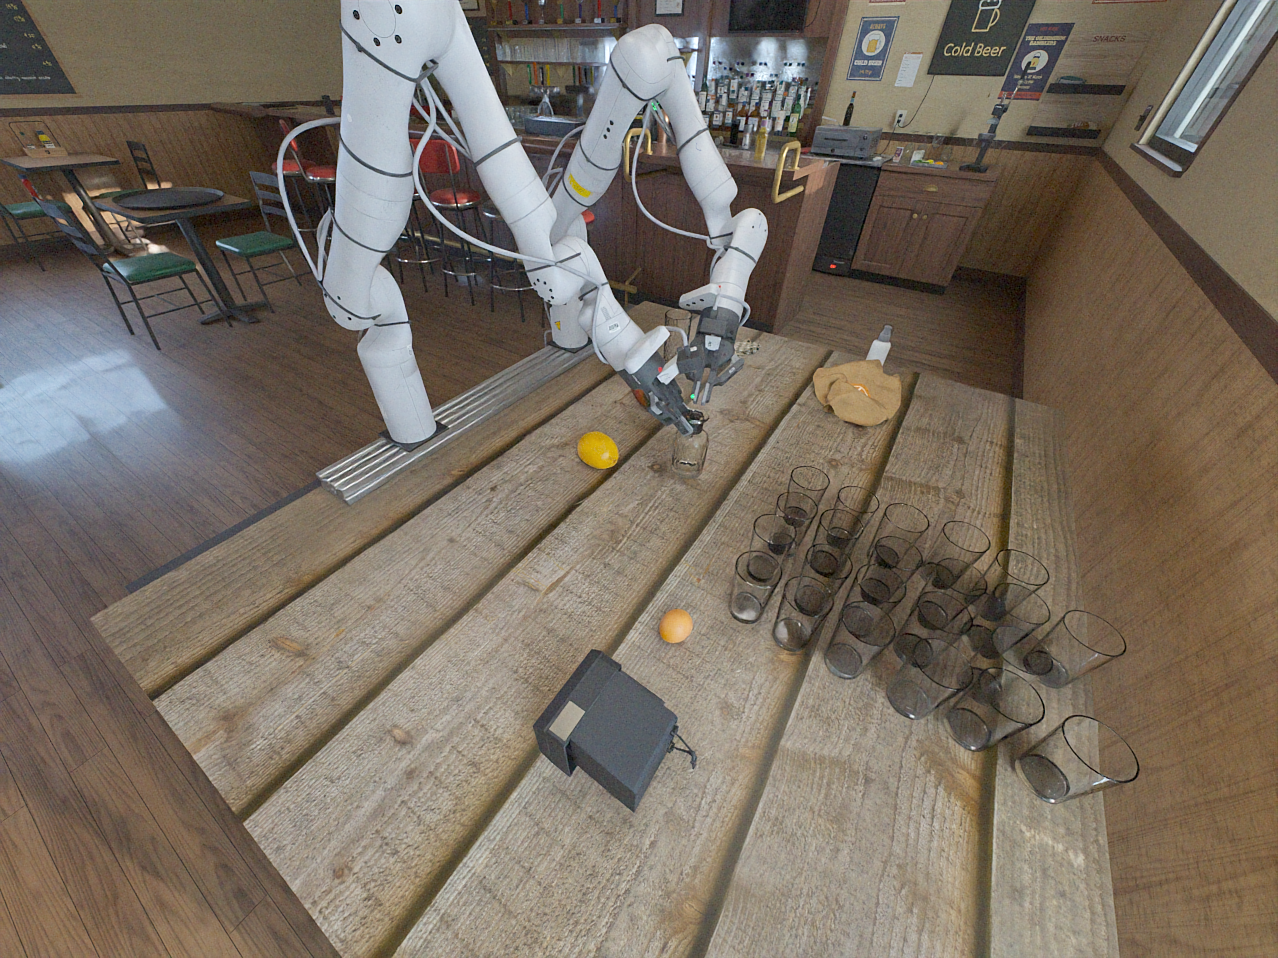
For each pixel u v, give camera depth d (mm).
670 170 3085
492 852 499
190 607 714
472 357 3076
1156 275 1648
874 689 641
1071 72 3429
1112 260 2164
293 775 549
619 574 777
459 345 3204
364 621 702
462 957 440
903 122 4078
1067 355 2190
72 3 4091
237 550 798
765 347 1432
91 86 4334
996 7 3445
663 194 3202
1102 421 1558
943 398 1226
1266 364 955
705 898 475
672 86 796
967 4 3512
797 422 1128
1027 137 3729
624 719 516
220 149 5202
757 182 2842
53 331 3229
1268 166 1275
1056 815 536
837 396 1136
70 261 4318
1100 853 510
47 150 4132
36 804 1199
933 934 459
